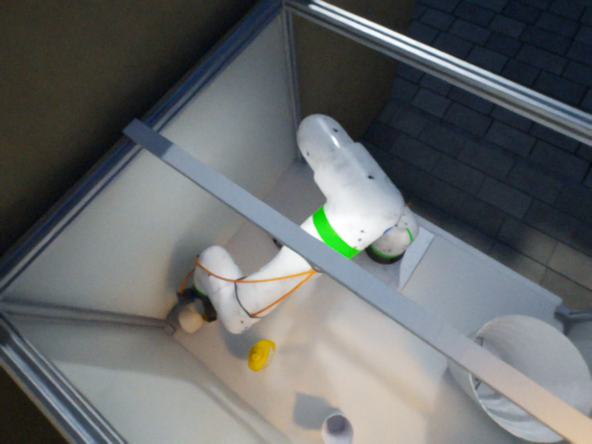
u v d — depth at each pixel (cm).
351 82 158.9
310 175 133.5
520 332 91.4
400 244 96.7
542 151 223.1
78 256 67.0
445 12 274.7
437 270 116.2
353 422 101.9
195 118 73.3
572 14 262.8
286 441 99.0
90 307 79.1
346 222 61.3
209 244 113.9
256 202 52.0
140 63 59.7
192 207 92.1
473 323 109.2
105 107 58.6
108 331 82.4
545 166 219.1
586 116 54.6
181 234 95.1
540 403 39.6
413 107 244.2
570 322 107.1
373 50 160.9
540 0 271.0
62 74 49.9
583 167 216.8
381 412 102.3
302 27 97.7
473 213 211.6
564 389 82.9
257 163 110.4
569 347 81.0
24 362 48.3
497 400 97.2
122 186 66.5
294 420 103.3
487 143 228.9
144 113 66.3
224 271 81.4
